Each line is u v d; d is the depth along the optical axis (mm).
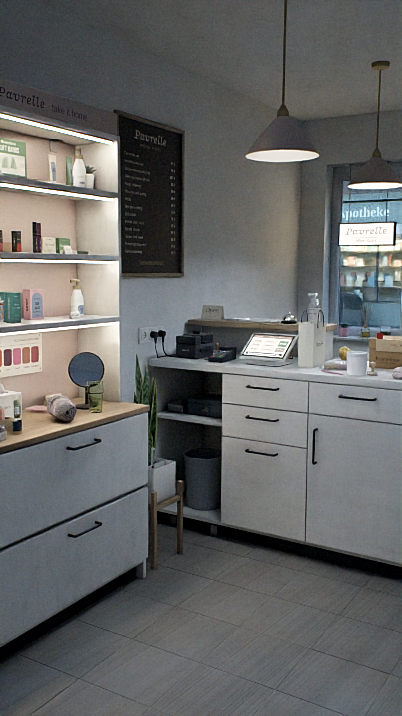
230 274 4495
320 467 3302
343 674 2473
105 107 3355
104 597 3025
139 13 3081
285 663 2536
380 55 3665
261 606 2956
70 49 3131
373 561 3285
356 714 2258
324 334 3574
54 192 2780
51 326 2769
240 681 2425
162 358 3797
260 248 4827
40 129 2807
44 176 3017
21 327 2634
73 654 2586
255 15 3095
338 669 2503
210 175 4205
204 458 3989
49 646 2640
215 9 3026
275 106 4801
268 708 2282
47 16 3002
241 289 4634
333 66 3860
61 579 2702
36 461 2541
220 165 4296
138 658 2561
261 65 3843
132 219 3575
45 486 2590
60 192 2791
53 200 3072
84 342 3251
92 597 2964
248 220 4651
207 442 4275
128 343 3630
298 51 3597
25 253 2627
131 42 3471
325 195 5230
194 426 4188
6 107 2506
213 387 4214
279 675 2462
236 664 2526
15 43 2863
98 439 2797
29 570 2551
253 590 3098
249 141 4588
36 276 3015
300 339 3469
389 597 3048
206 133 4135
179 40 3434
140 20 3166
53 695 2344
